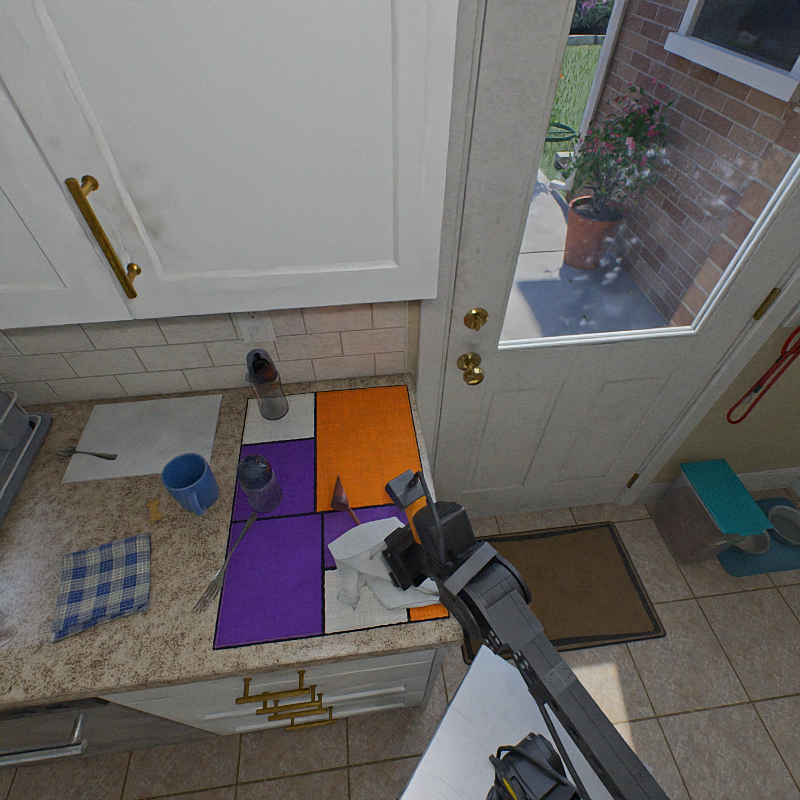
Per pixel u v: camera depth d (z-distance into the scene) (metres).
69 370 1.000
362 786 1.305
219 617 0.755
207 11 0.360
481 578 0.501
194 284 0.532
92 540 0.845
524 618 0.468
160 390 1.081
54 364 0.983
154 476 0.939
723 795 1.295
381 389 1.106
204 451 0.977
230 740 1.374
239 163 0.447
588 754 0.419
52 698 0.685
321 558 0.823
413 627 0.747
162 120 0.412
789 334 1.228
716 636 1.576
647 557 1.764
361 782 1.310
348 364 1.094
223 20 0.365
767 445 1.694
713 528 1.635
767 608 1.638
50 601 0.771
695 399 1.406
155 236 0.491
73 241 0.477
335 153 0.451
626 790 0.388
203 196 0.466
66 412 1.054
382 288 0.570
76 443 0.995
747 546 1.788
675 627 1.594
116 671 0.702
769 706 1.439
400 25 0.376
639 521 1.866
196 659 0.714
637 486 1.783
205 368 1.046
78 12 0.351
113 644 0.728
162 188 0.456
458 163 0.762
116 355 0.986
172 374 1.047
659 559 1.758
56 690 0.685
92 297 0.528
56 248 0.480
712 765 1.340
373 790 1.299
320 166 0.459
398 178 0.470
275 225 0.499
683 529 1.685
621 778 0.393
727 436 1.605
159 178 0.448
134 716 0.900
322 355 1.061
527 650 0.459
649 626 1.587
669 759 1.349
